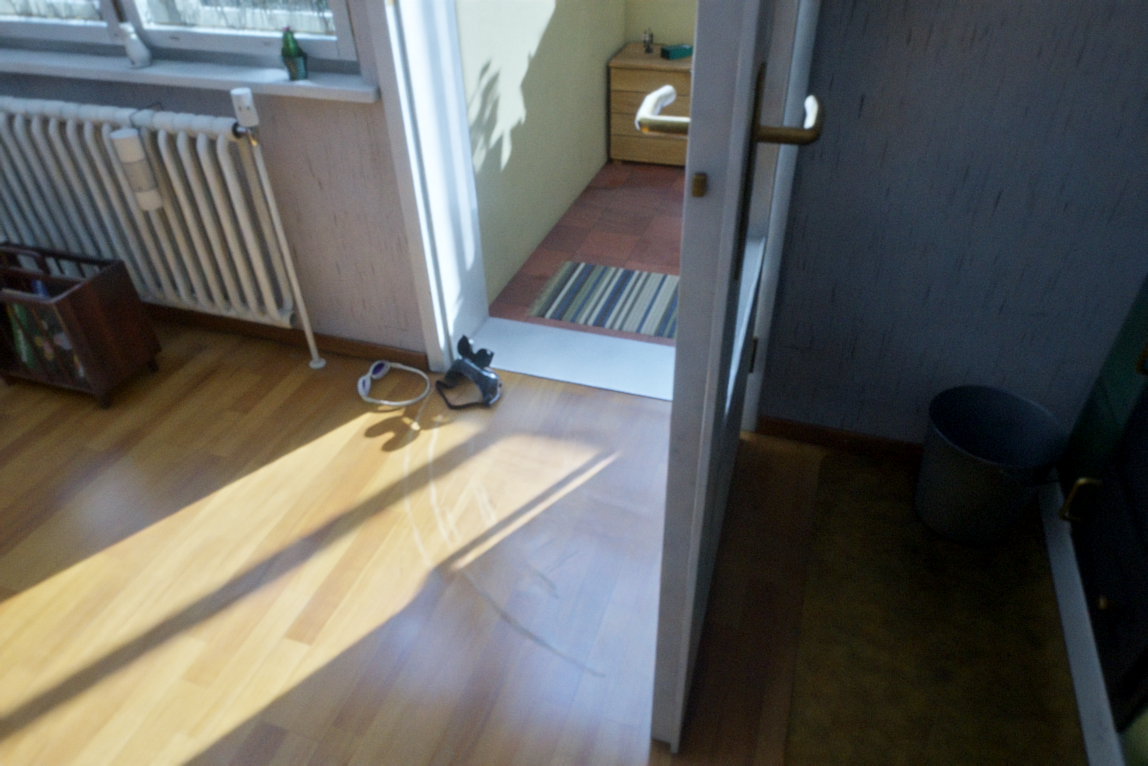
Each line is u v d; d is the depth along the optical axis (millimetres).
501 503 1790
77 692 1429
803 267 1674
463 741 1335
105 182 2038
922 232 1546
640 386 2128
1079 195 1414
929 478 1634
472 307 2308
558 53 2693
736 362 1151
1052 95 1336
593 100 3159
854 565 1618
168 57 1983
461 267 2188
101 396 2087
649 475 1853
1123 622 1216
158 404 2125
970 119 1399
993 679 1402
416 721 1367
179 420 2067
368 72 1738
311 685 1428
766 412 1935
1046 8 1267
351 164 1901
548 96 2674
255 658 1477
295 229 2087
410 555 1672
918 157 1466
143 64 1922
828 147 1509
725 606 1546
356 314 2203
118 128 1960
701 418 872
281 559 1672
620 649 1473
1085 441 1576
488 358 2043
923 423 1806
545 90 2638
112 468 1920
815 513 1738
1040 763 1278
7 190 2199
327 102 1819
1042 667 1419
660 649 1161
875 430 1861
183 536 1732
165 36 1912
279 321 2171
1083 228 1445
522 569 1634
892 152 1476
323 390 2158
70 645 1511
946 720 1342
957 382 1716
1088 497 1440
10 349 2220
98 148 1989
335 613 1555
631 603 1557
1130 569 1226
